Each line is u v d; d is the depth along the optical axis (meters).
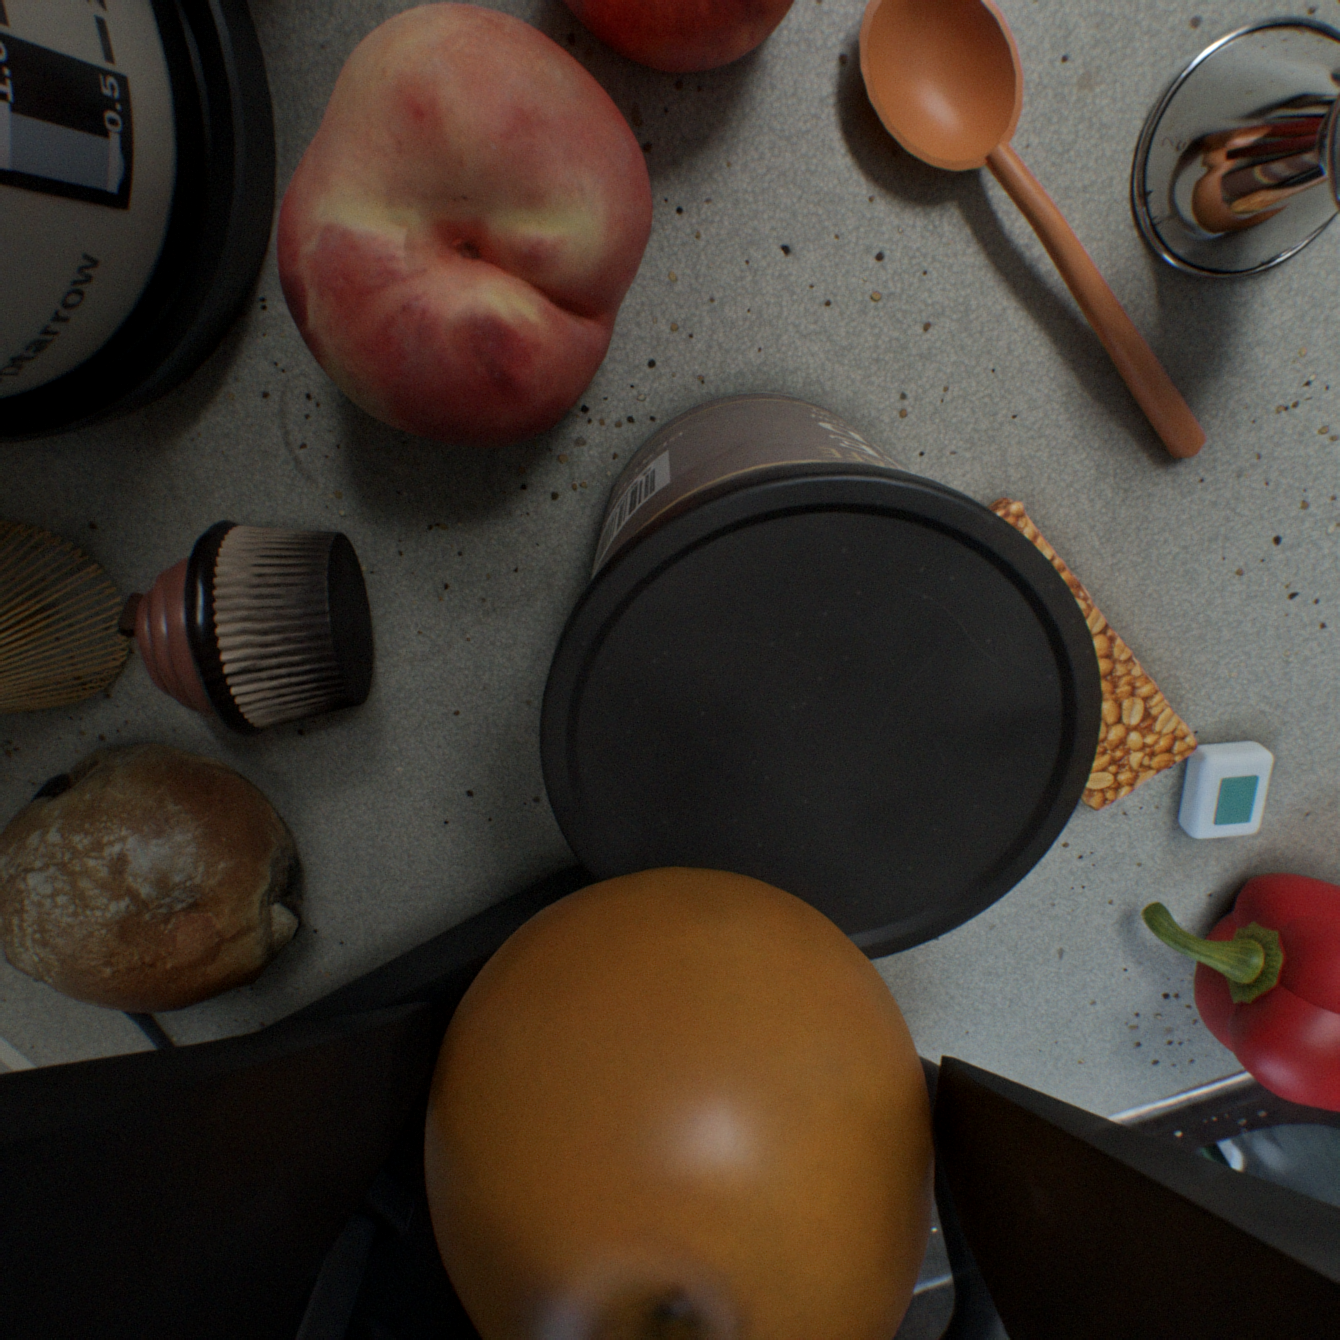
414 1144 0.344
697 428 0.233
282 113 0.243
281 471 0.282
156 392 0.259
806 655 0.158
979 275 0.260
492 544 0.292
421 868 0.344
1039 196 0.236
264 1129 0.084
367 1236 0.247
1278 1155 0.582
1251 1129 0.402
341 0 0.233
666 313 0.264
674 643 0.157
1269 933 0.320
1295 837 0.341
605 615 0.153
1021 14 0.235
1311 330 0.267
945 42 0.234
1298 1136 0.513
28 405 0.256
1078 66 0.240
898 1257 0.101
